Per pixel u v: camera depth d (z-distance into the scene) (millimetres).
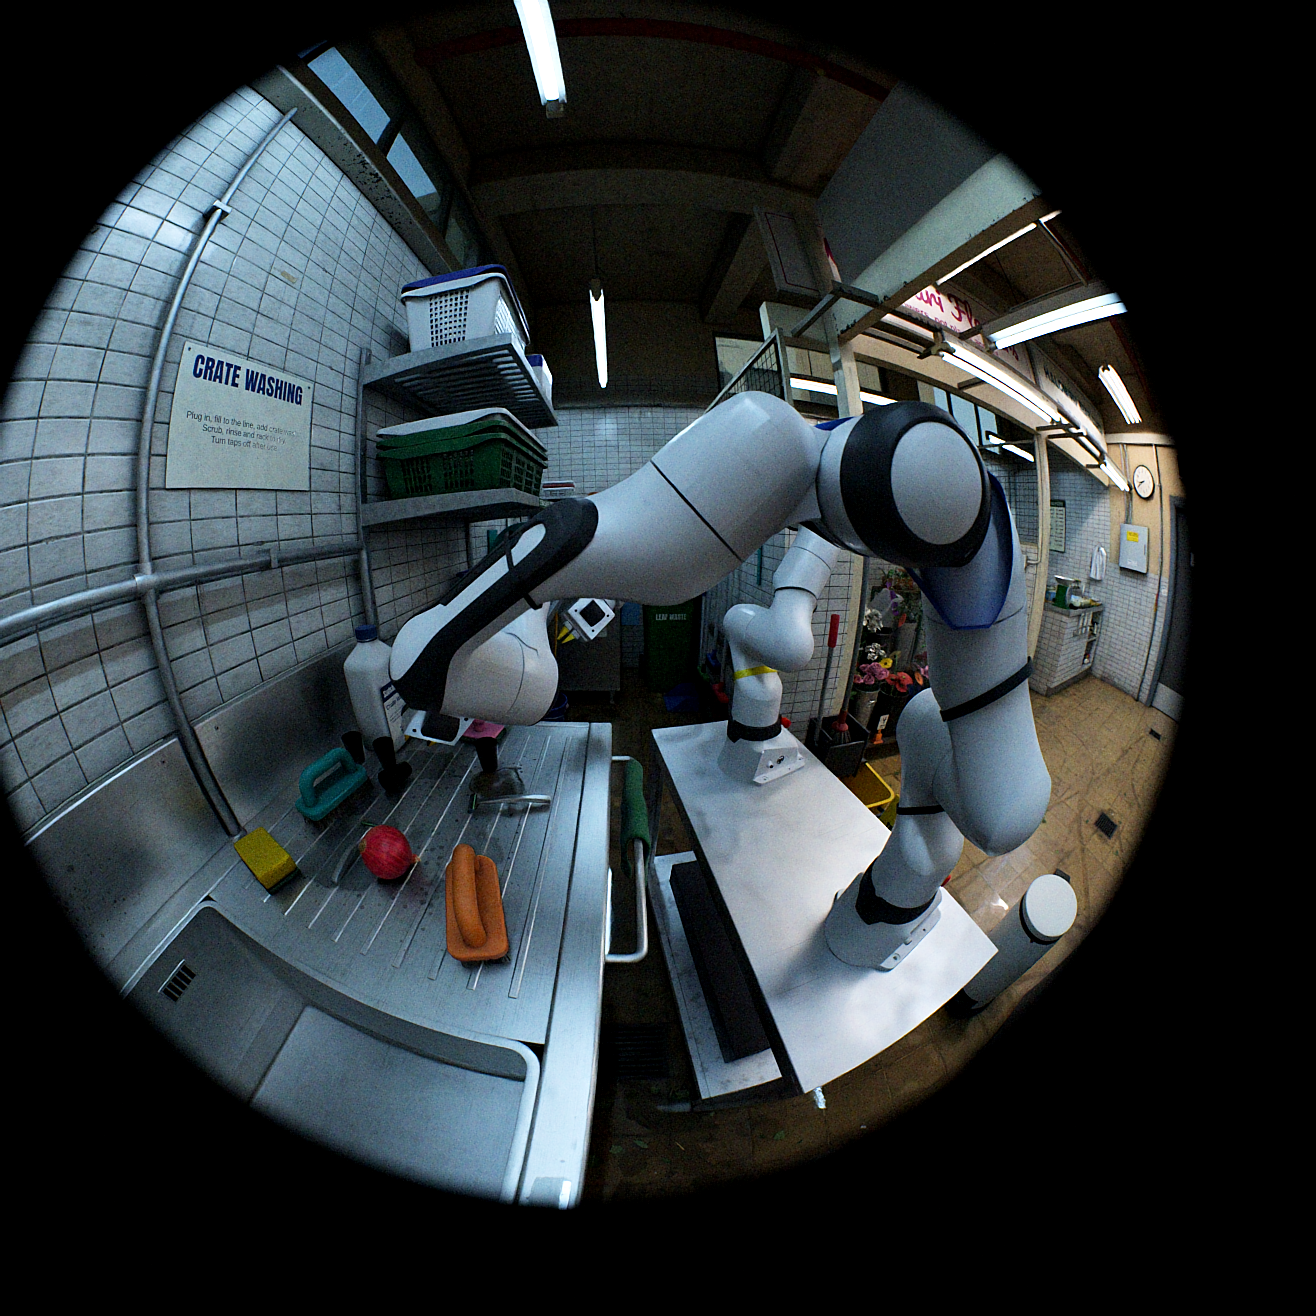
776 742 712
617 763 1894
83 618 146
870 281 713
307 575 627
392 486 818
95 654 163
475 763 644
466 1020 178
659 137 807
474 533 1619
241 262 262
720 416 223
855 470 161
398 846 354
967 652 182
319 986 178
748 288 1955
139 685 235
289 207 283
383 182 442
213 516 383
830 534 244
